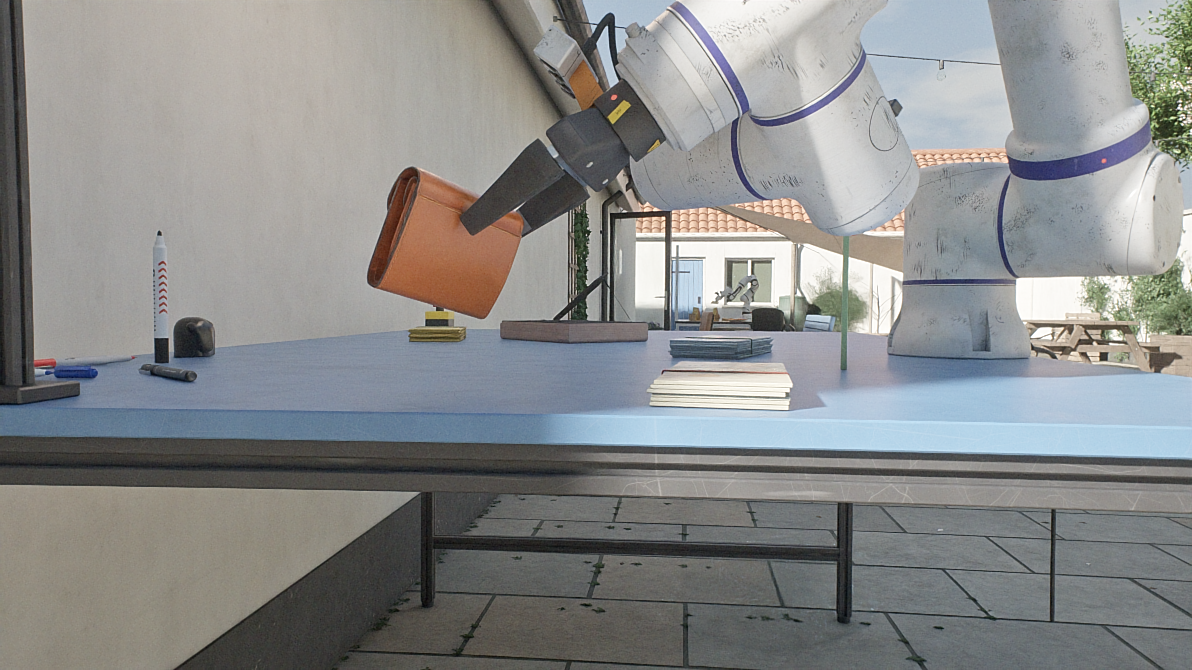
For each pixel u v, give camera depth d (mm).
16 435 578
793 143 654
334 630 2086
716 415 548
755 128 684
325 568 2027
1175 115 12111
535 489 560
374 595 2353
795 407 595
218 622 1580
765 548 2389
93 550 1247
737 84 601
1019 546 3172
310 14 1938
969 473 545
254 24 1689
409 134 2632
